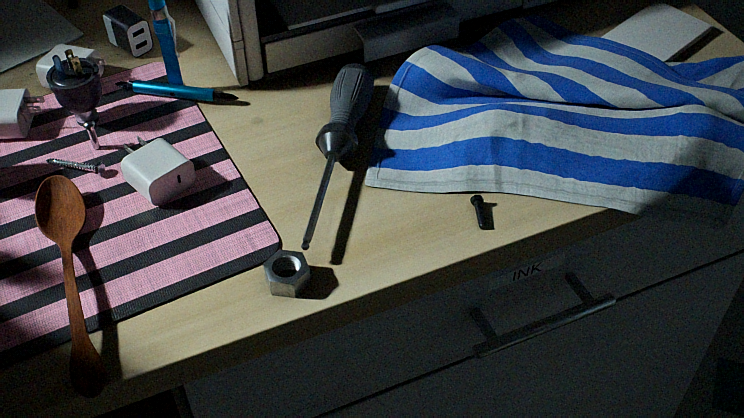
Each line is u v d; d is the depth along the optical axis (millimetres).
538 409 924
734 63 765
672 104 709
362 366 707
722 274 882
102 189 673
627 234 741
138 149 665
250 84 769
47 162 691
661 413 1100
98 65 767
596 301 721
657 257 795
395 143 707
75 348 553
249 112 741
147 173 646
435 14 773
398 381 751
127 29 771
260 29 739
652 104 712
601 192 665
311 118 735
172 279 609
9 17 842
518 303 745
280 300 598
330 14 744
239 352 585
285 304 595
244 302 597
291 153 704
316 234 641
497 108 686
